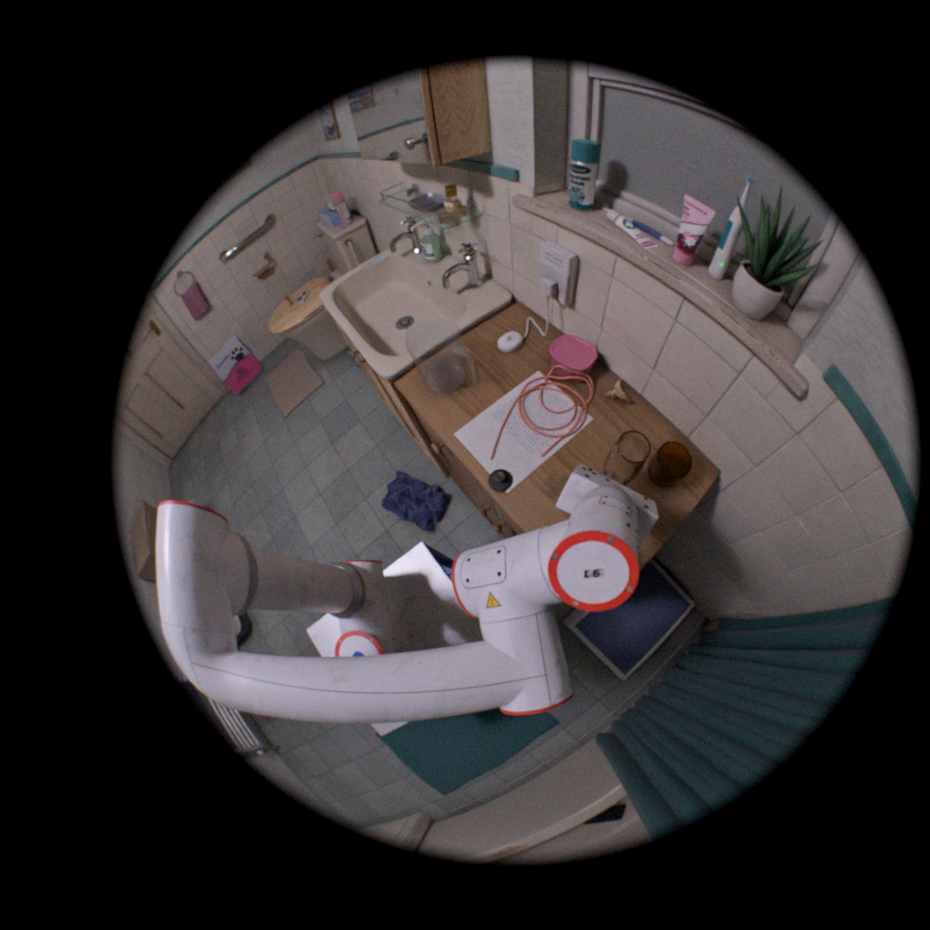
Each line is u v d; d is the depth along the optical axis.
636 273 0.533
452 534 1.476
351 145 0.825
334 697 0.221
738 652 0.732
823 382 0.343
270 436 1.714
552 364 0.782
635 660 1.141
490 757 1.055
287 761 0.921
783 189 0.247
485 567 0.328
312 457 1.646
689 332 0.532
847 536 0.412
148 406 1.244
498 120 0.424
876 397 0.256
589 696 1.174
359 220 1.274
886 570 0.309
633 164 0.441
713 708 0.591
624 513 0.327
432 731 1.109
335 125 0.716
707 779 0.350
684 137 0.307
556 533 0.312
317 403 1.785
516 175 0.536
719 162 0.305
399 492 1.505
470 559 0.346
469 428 0.747
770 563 0.694
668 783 0.425
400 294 1.111
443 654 0.286
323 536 1.476
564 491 0.439
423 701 0.245
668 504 0.666
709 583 1.061
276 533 1.479
